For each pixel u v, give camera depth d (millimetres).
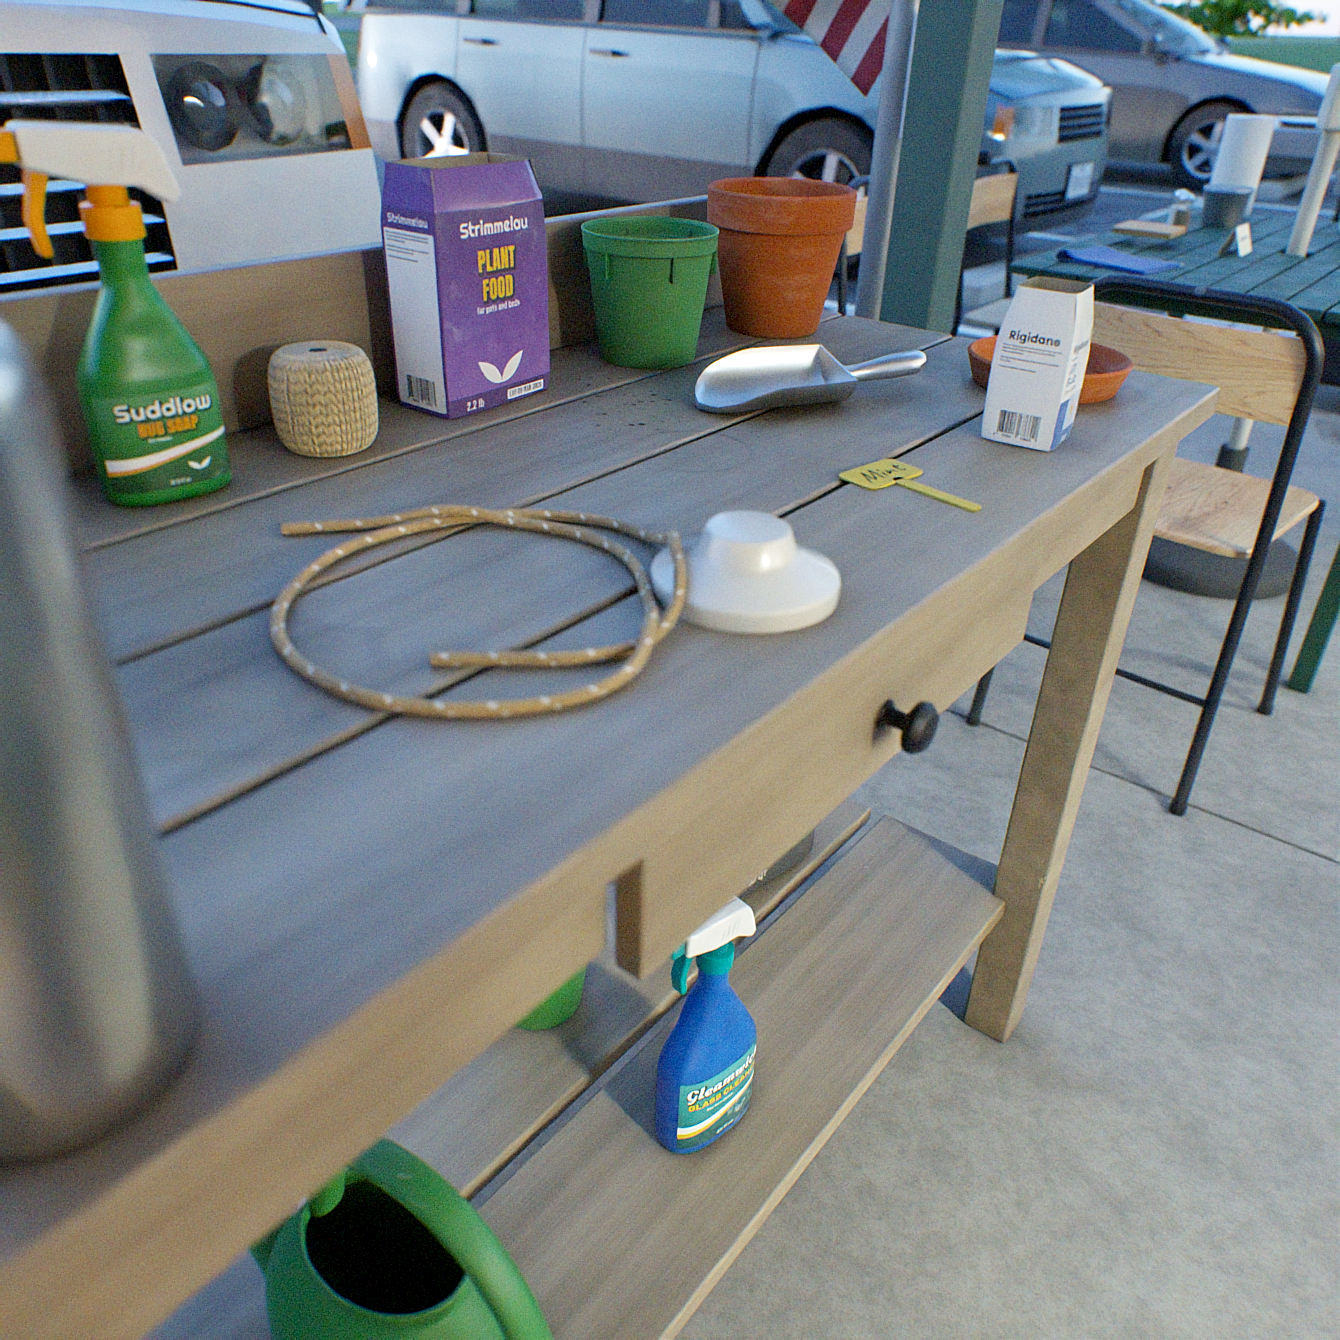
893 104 1883
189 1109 338
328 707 532
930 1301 1167
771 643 601
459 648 586
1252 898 1727
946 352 1151
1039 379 866
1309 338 1528
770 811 607
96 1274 318
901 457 868
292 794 473
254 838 447
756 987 1233
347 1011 372
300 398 795
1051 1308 1165
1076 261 2274
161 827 453
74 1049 309
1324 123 2309
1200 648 2424
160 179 671
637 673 569
